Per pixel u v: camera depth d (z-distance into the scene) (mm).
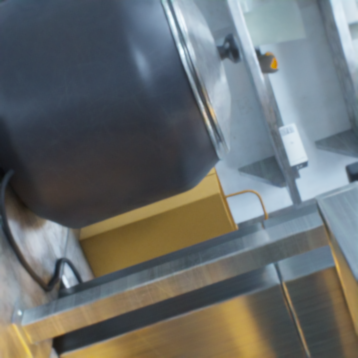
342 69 2846
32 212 1085
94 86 923
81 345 989
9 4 1010
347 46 2684
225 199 1452
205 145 995
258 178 3041
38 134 935
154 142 948
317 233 850
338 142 3056
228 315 975
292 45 2960
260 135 3113
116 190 992
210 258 862
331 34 2820
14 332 862
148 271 884
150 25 936
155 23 939
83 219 1036
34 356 888
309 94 3050
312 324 989
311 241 854
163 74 929
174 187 1023
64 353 987
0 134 950
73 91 925
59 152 943
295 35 2943
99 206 1014
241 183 3201
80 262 1250
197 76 950
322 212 839
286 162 2862
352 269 731
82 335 1008
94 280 1119
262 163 3126
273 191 3226
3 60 943
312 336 998
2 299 860
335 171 3204
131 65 919
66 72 926
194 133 970
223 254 860
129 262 1305
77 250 1258
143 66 920
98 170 962
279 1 2883
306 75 3015
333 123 3110
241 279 993
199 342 991
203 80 952
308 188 3230
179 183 1017
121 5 938
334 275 959
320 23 2929
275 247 855
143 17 937
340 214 821
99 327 1010
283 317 982
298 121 3097
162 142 950
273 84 3023
